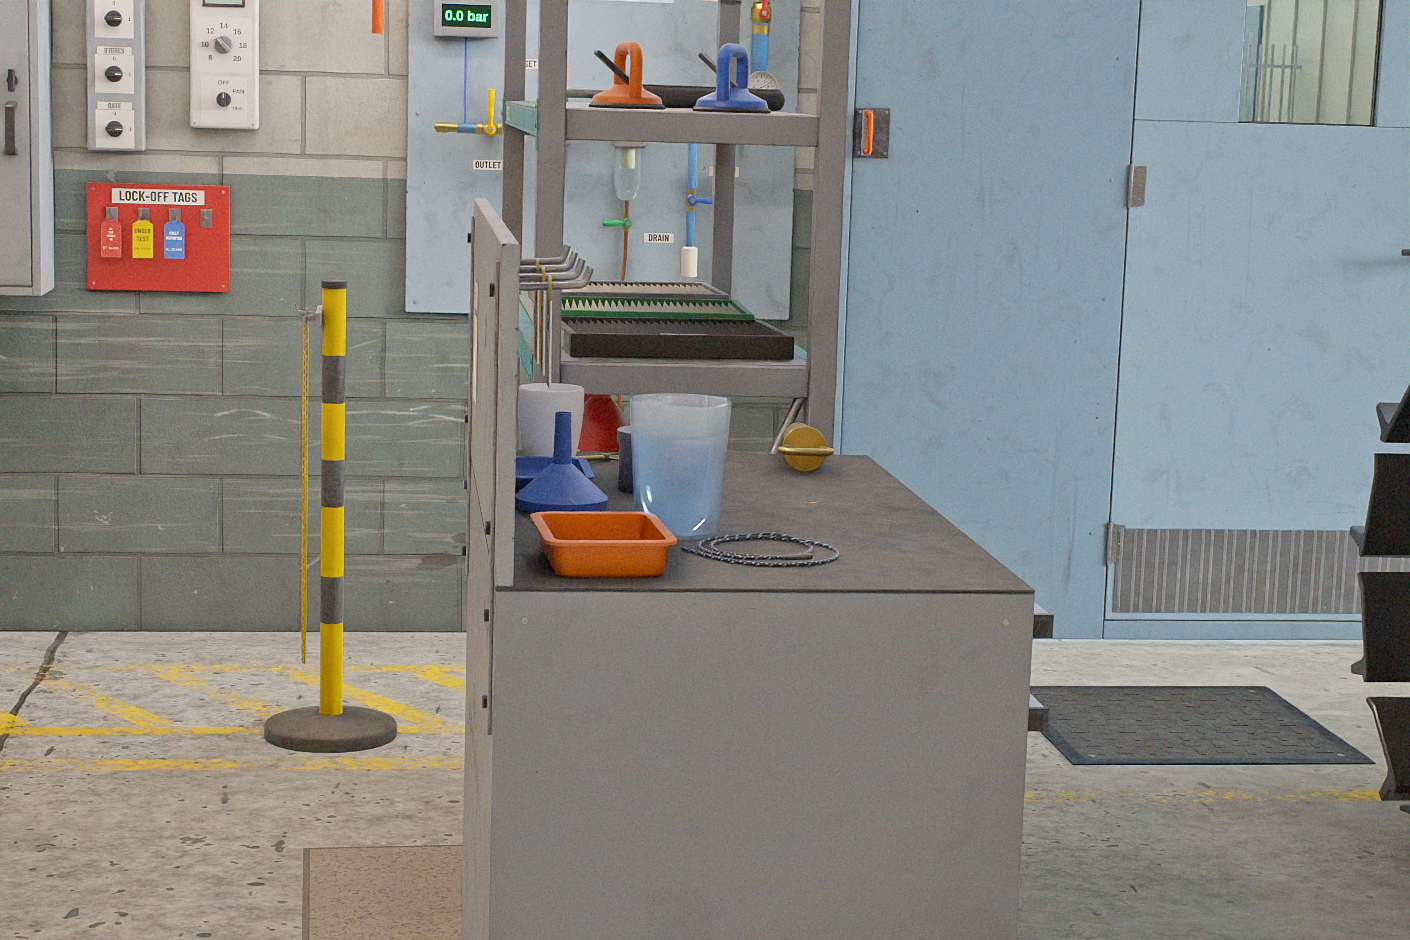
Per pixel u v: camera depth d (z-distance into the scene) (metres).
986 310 6.043
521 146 4.606
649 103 3.683
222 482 6.020
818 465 3.164
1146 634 6.232
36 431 5.942
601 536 2.588
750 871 2.464
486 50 5.922
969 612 2.450
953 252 6.009
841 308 5.975
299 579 6.082
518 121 4.106
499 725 2.407
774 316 6.117
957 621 2.450
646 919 2.458
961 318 6.038
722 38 4.621
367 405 6.035
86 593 6.021
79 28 5.805
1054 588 6.181
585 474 2.957
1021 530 6.146
